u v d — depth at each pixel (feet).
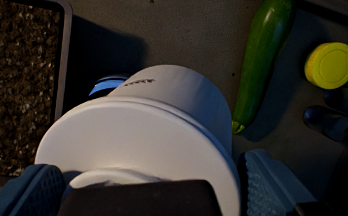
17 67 1.011
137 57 1.217
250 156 0.399
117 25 1.169
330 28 1.297
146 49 1.212
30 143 1.099
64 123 0.409
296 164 1.504
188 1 1.182
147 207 0.165
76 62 1.194
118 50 1.198
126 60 1.215
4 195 0.325
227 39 1.259
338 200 1.611
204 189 0.180
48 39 0.998
